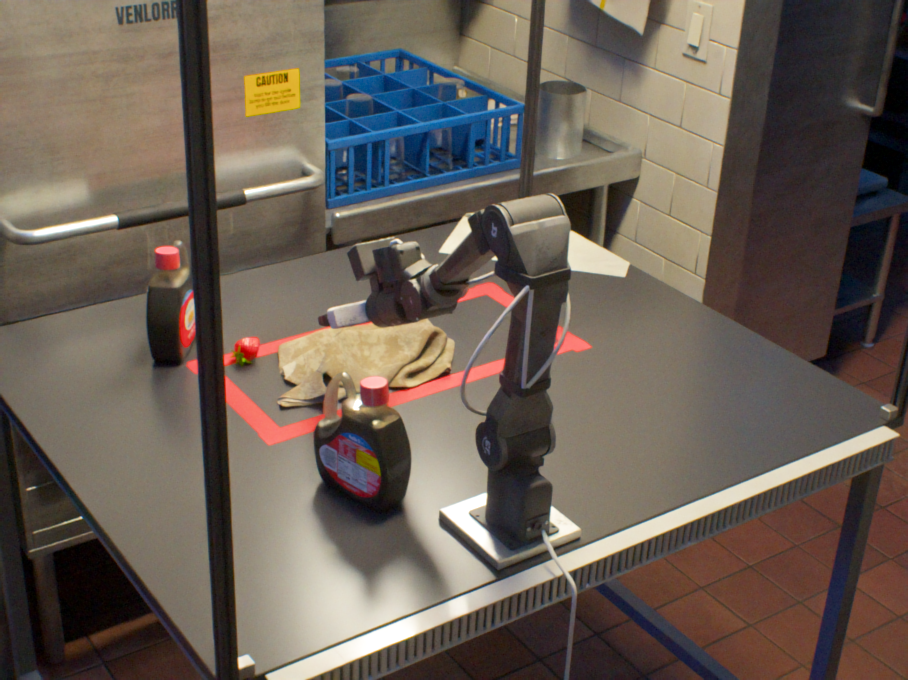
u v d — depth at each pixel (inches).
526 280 60.13
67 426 76.19
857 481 83.34
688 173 116.40
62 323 87.09
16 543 91.95
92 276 95.26
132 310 89.10
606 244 128.07
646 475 74.12
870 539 130.28
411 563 66.37
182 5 44.62
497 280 95.41
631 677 111.79
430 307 69.50
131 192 94.25
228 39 93.57
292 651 60.39
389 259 72.47
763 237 135.52
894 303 177.14
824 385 83.86
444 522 69.36
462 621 63.55
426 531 68.75
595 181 118.47
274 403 79.31
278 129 98.82
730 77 109.57
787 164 132.89
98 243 94.45
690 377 84.08
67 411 77.61
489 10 134.51
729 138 111.62
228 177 98.13
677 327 90.06
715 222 115.03
